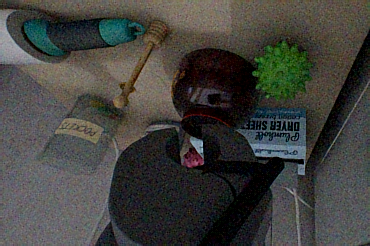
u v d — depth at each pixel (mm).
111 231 96
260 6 238
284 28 254
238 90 276
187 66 285
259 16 247
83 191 574
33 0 279
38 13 280
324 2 225
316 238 457
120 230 82
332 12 232
